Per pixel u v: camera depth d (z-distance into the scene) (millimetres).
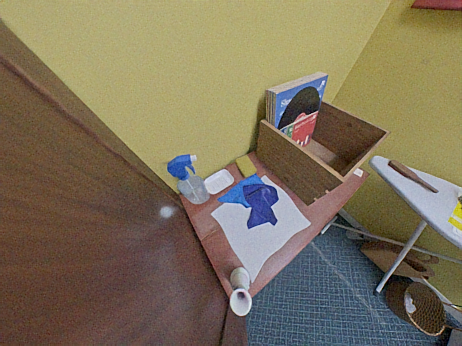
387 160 630
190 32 222
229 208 493
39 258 67
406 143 638
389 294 859
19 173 78
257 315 879
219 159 569
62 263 76
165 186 419
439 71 455
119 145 245
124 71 209
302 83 417
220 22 235
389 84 590
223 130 458
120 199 172
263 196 475
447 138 513
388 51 540
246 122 499
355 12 404
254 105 457
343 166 565
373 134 443
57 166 108
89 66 181
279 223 450
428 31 432
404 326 775
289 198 502
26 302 54
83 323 68
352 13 400
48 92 131
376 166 616
